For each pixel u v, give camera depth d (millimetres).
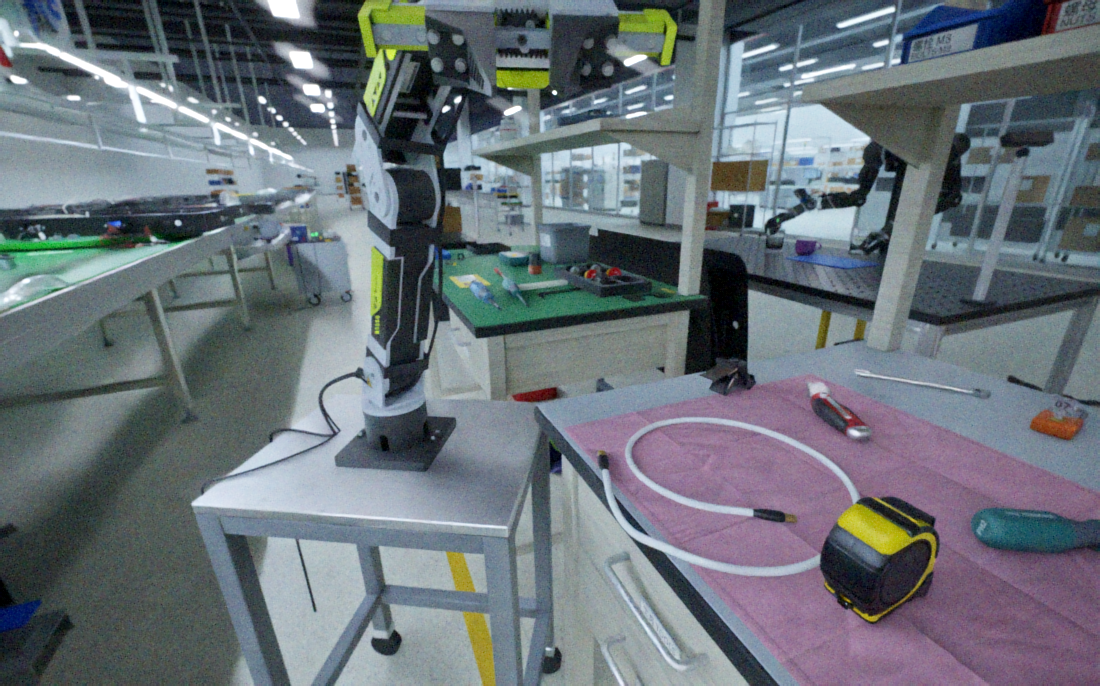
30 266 1857
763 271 1849
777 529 440
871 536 329
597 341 1203
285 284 5469
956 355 3006
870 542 327
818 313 3958
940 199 2049
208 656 1178
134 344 3500
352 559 1472
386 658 1165
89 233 2484
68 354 3317
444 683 1105
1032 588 373
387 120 491
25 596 1361
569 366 1195
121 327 3926
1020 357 2955
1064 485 494
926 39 553
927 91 588
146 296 2113
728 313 1524
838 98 631
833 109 669
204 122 7464
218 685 1109
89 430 2279
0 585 1307
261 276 5964
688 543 425
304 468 706
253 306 4518
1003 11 494
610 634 648
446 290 1326
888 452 557
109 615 1295
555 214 15157
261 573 1426
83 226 2467
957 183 2029
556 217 14005
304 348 3350
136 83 3402
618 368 1255
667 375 1303
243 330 3780
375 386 686
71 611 1310
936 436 589
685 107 1111
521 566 1434
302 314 4214
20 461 2032
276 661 758
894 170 2201
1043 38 434
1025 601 362
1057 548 394
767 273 1810
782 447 572
